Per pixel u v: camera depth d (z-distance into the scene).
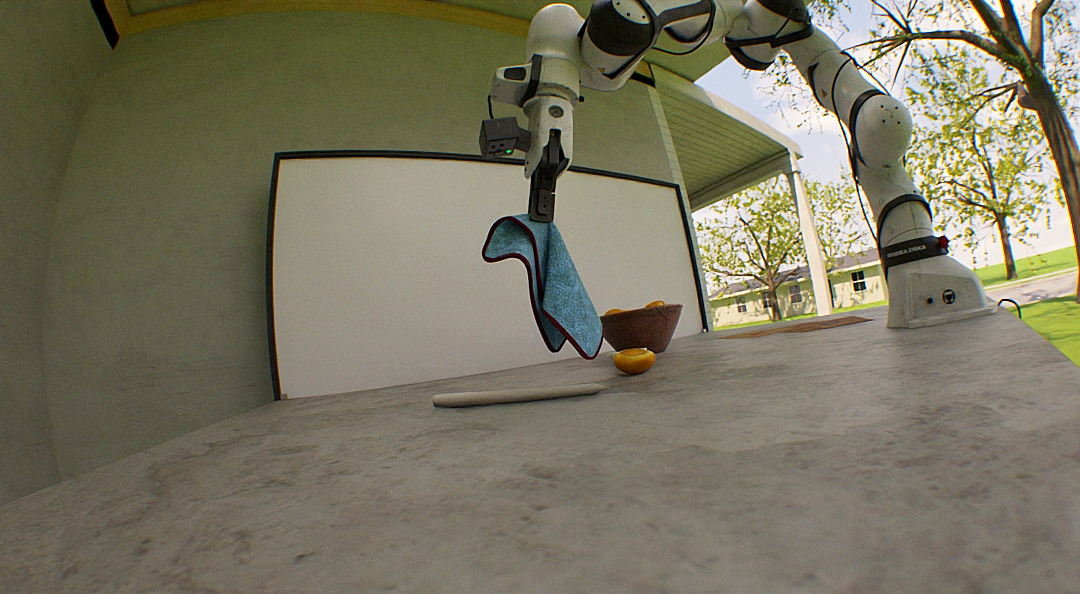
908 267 0.407
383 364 1.060
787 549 0.082
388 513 0.155
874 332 0.460
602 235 1.552
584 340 0.445
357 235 1.073
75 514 0.063
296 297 0.954
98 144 0.633
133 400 0.708
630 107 2.083
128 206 0.749
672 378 0.483
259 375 0.992
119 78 0.654
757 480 0.135
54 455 0.409
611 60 0.436
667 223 1.774
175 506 0.124
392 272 1.115
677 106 2.592
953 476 0.071
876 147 0.401
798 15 0.432
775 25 0.469
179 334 0.851
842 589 0.056
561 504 0.155
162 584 0.057
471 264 1.251
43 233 0.445
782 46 0.516
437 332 1.159
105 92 0.616
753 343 0.740
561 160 0.469
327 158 1.045
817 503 0.100
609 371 0.713
